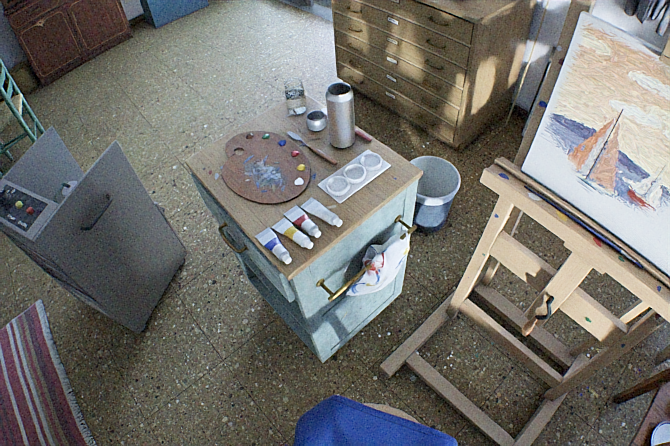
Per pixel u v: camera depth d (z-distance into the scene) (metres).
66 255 1.011
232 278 1.639
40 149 1.193
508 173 0.826
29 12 2.381
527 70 2.007
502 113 2.206
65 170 1.333
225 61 2.781
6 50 2.659
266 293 1.477
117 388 1.326
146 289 1.425
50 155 1.245
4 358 1.363
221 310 1.546
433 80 1.817
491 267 1.361
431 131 2.049
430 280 1.594
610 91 0.581
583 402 1.217
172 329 1.493
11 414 1.201
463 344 1.413
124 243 1.261
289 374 1.375
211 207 1.042
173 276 1.652
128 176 1.215
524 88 2.095
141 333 1.480
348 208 0.882
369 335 1.461
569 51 0.605
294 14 3.238
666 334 1.329
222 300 1.574
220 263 1.688
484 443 1.174
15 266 1.697
